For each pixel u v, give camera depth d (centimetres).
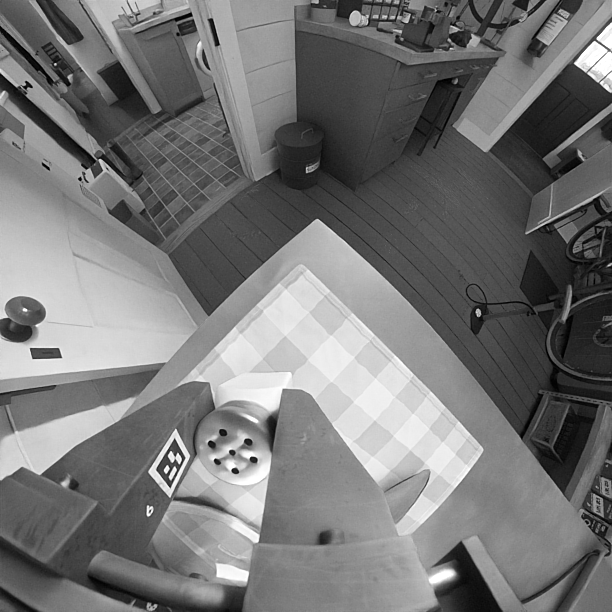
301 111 95.4
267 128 96.4
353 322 17.6
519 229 133.2
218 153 136.2
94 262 39.2
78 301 27.1
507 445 15.0
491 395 101.8
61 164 68.4
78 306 26.5
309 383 16.5
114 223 63.6
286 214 123.1
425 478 13.0
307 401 8.5
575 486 43.9
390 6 45.7
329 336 17.3
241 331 17.2
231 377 16.3
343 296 18.2
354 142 92.8
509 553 11.2
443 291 115.8
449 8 63.2
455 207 131.7
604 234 63.0
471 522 12.9
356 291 18.3
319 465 5.0
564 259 131.2
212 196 125.8
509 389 102.5
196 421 7.4
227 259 115.8
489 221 131.6
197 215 121.9
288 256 18.8
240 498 13.7
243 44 46.3
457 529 12.7
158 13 74.5
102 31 64.1
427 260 119.8
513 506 13.0
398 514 11.1
